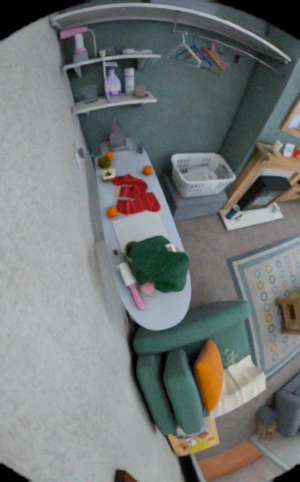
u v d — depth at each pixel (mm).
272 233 1845
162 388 642
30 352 147
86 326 386
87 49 281
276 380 1192
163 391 635
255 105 677
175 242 765
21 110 160
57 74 282
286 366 1250
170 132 1095
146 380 636
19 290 173
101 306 601
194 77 596
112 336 614
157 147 1237
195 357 978
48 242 300
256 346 1370
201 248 1716
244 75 504
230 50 304
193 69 528
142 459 199
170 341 862
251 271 1650
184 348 1003
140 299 645
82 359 287
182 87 683
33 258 231
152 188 862
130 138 1050
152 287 649
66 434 98
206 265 1658
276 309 1509
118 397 373
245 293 1567
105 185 858
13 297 156
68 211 467
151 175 895
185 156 1311
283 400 850
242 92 676
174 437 668
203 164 1444
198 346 1010
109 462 101
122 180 870
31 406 88
